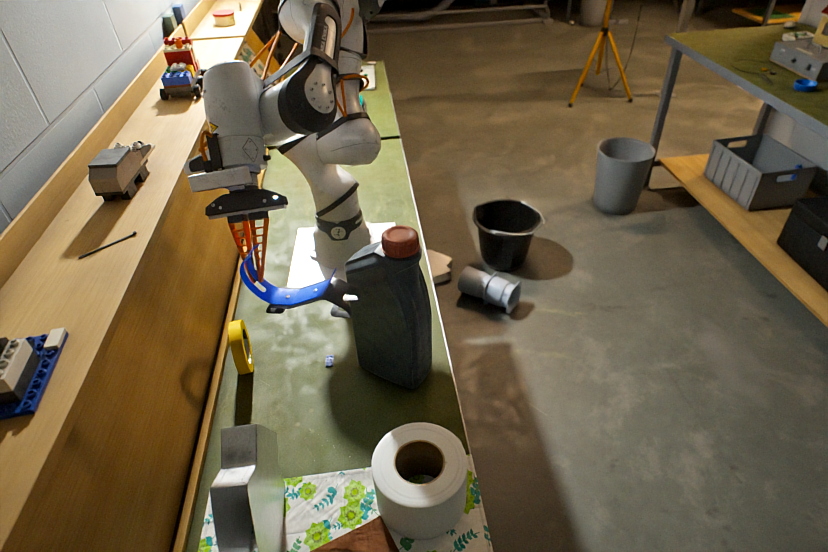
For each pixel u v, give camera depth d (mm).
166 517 899
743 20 6220
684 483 1857
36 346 675
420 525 848
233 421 1073
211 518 919
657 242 2942
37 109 974
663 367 2259
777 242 2560
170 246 1249
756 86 2260
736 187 2843
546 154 3786
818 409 2077
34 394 617
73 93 1100
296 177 1847
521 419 2080
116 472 857
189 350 1140
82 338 697
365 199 1720
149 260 1162
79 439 829
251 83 898
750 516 1764
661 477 1876
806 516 1761
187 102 1332
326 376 1157
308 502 936
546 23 6388
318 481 966
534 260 2851
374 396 1111
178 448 989
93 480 818
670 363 2274
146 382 996
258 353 1214
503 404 2138
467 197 3366
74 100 1101
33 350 649
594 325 2463
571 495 1835
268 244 1543
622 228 3055
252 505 745
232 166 883
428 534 868
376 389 1125
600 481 1871
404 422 1060
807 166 2748
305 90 871
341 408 1090
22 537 701
